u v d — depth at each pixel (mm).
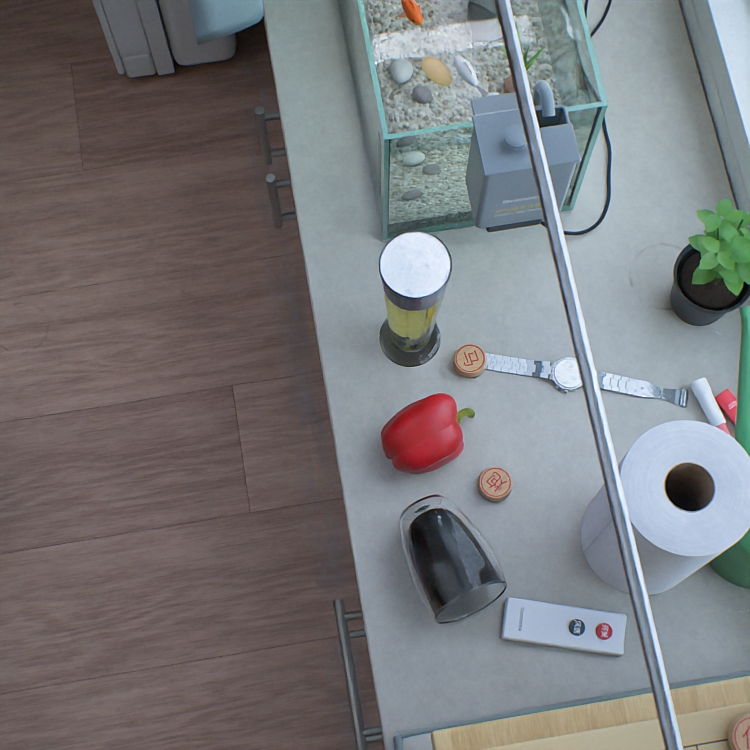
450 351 1436
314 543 1827
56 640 1789
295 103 1530
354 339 1441
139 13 1883
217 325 1926
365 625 1347
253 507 1843
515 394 1421
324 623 1794
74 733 1751
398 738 1271
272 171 2002
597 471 1394
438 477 1393
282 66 1545
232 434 1876
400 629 1345
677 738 296
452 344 1439
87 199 1989
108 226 1976
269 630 1791
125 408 1888
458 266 1467
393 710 1320
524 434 1407
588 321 1446
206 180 1998
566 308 328
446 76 1315
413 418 1339
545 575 1361
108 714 1758
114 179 1999
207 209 1983
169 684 1770
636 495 1151
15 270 1955
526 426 1410
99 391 1897
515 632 1324
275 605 1801
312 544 1827
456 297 1455
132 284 1947
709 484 1167
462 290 1458
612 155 1507
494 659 1335
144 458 1866
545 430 1408
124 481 1856
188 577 1814
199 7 1425
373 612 1350
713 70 1499
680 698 1050
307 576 1813
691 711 1046
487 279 1462
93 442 1873
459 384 1425
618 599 1353
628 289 1457
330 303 1454
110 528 1835
